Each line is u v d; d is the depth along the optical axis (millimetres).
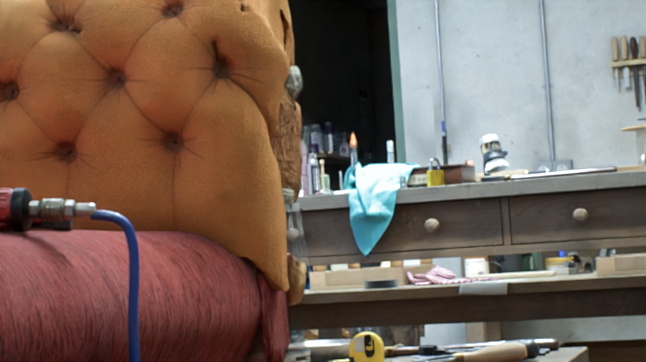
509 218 3181
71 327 1168
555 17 6094
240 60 1613
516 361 1826
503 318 3672
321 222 3332
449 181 3264
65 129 1659
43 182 1672
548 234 3149
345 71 9447
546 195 3154
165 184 1619
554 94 6083
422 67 6287
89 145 1647
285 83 1759
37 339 1114
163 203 1619
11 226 1237
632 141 5963
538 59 6112
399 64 6324
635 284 3504
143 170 1624
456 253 3219
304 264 1731
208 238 1607
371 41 10132
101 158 1639
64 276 1193
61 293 1170
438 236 3234
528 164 6109
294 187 1743
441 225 3233
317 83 8796
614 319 5960
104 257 1296
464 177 3277
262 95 1630
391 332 4846
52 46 1667
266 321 1628
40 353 1121
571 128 6052
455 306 3716
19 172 1677
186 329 1410
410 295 3699
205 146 1597
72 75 1650
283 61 1666
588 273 3996
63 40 1668
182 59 1604
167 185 1619
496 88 6170
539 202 3159
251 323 1602
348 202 3276
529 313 3649
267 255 1624
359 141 9653
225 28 1605
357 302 3808
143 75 1620
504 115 6153
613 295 3578
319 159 8227
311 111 8627
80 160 1661
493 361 1829
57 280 1177
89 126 1643
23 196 1233
